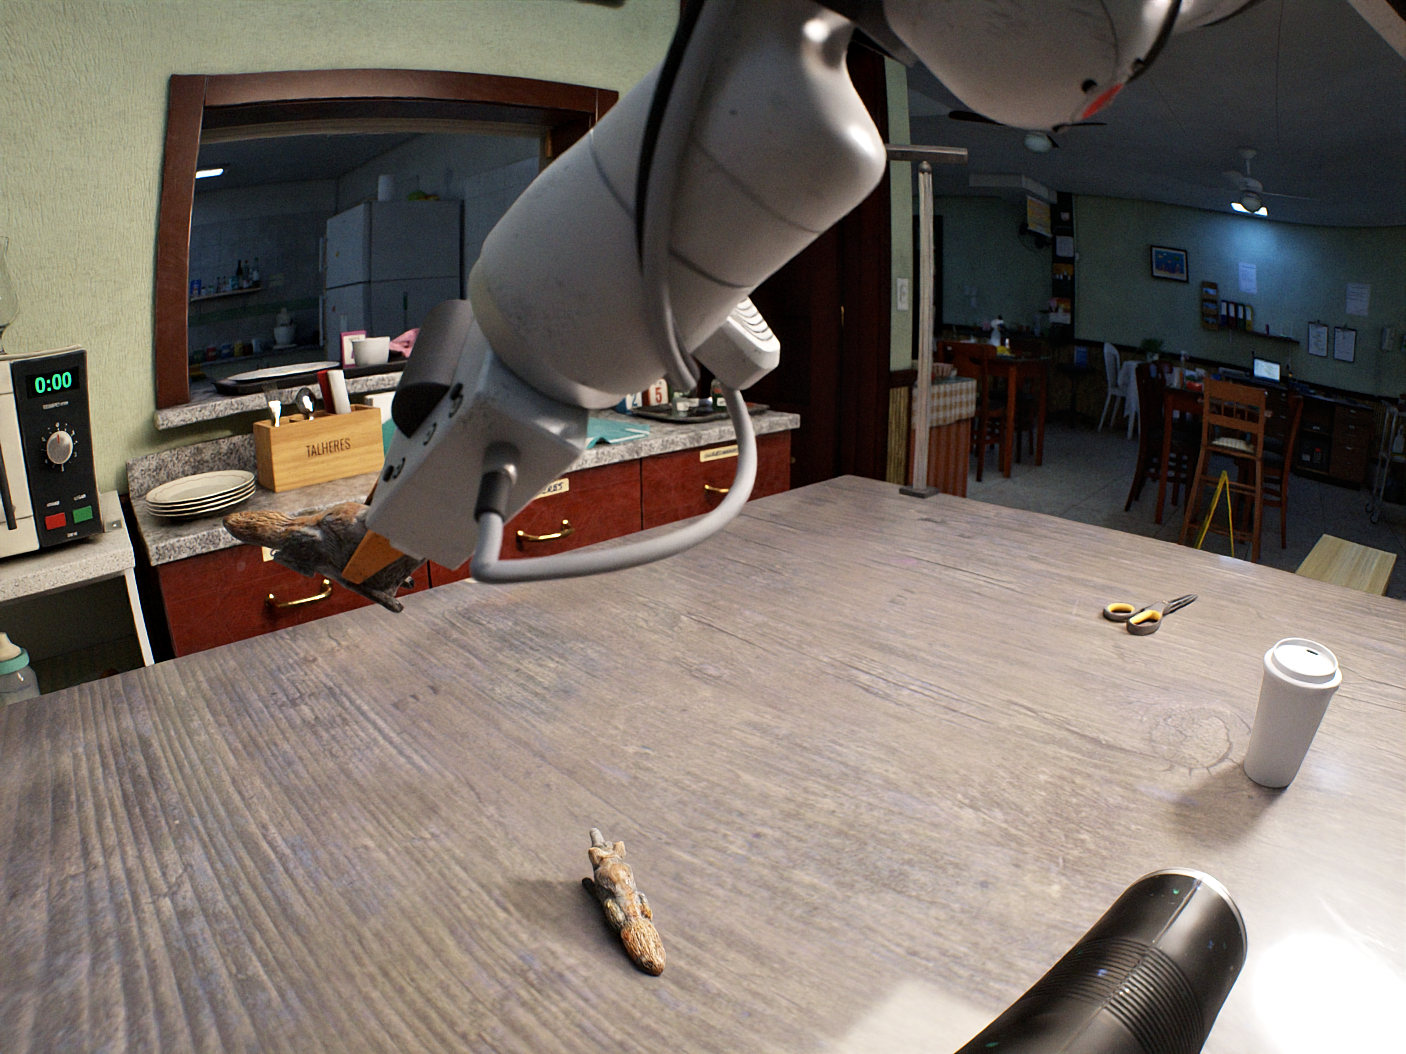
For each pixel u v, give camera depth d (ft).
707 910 1.576
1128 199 21.604
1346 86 7.769
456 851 1.736
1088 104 0.505
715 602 3.327
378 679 2.589
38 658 3.265
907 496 5.023
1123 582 3.439
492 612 3.204
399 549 0.924
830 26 0.632
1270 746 1.685
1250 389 9.538
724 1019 1.253
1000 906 1.506
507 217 0.745
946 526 4.373
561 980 1.347
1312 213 15.395
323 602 3.623
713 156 0.607
